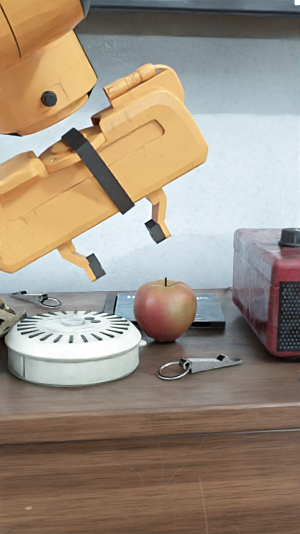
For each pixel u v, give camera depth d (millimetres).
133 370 682
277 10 862
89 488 618
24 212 571
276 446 636
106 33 950
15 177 547
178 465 626
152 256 1023
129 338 673
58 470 610
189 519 638
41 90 514
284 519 653
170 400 617
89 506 621
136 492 625
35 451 603
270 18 977
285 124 1011
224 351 748
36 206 572
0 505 609
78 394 628
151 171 587
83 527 625
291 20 981
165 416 601
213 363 692
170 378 661
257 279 750
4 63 436
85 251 1007
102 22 946
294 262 687
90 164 558
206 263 1037
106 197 583
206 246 1032
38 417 585
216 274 1043
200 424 607
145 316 748
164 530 637
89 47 950
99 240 1007
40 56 507
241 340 785
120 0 833
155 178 590
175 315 743
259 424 615
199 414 605
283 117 1008
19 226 571
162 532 637
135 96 576
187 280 1038
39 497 613
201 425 608
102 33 949
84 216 583
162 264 1028
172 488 629
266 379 669
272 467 639
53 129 966
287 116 1009
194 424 606
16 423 583
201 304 893
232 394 632
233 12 857
